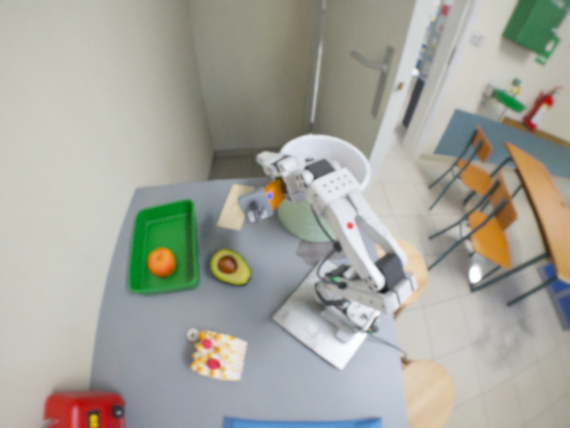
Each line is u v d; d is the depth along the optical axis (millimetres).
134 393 316
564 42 680
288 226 531
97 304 408
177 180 998
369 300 233
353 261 232
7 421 125
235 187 615
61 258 314
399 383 343
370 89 555
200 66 1159
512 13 665
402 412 306
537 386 701
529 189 839
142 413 295
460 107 1369
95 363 336
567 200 1769
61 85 272
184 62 933
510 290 1118
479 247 913
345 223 233
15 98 183
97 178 438
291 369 373
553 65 841
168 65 762
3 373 146
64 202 329
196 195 608
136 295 440
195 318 423
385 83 459
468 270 1237
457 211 1537
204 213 573
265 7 889
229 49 1092
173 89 858
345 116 816
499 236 952
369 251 518
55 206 303
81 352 317
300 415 319
